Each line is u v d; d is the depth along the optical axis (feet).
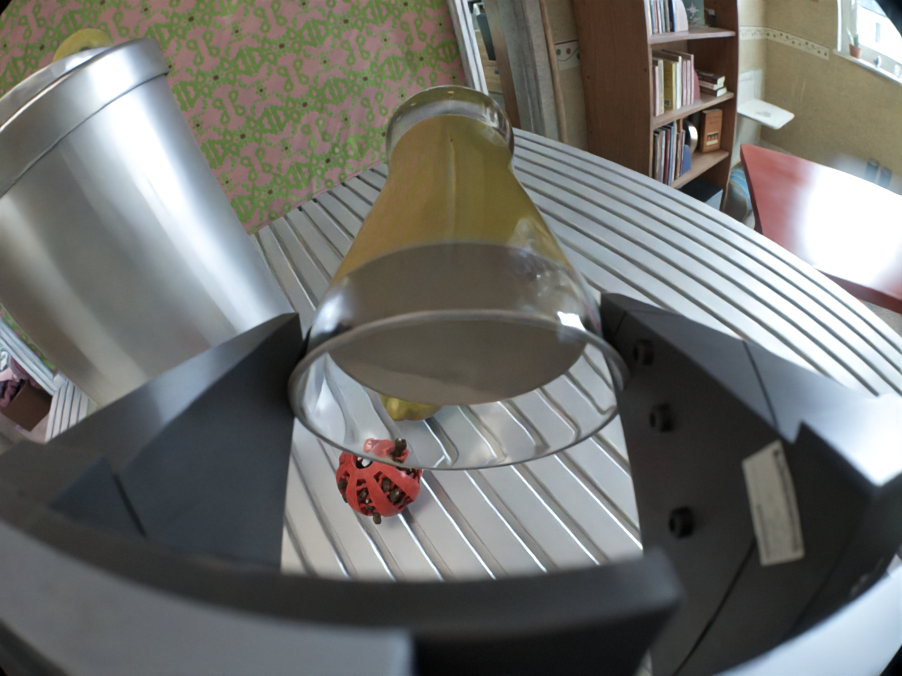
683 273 1.446
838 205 2.250
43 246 0.579
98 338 0.776
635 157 3.803
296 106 2.123
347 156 2.506
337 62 2.076
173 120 0.822
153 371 0.917
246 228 2.409
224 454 0.213
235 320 1.094
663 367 0.229
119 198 0.692
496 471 1.105
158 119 0.753
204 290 0.976
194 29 1.489
